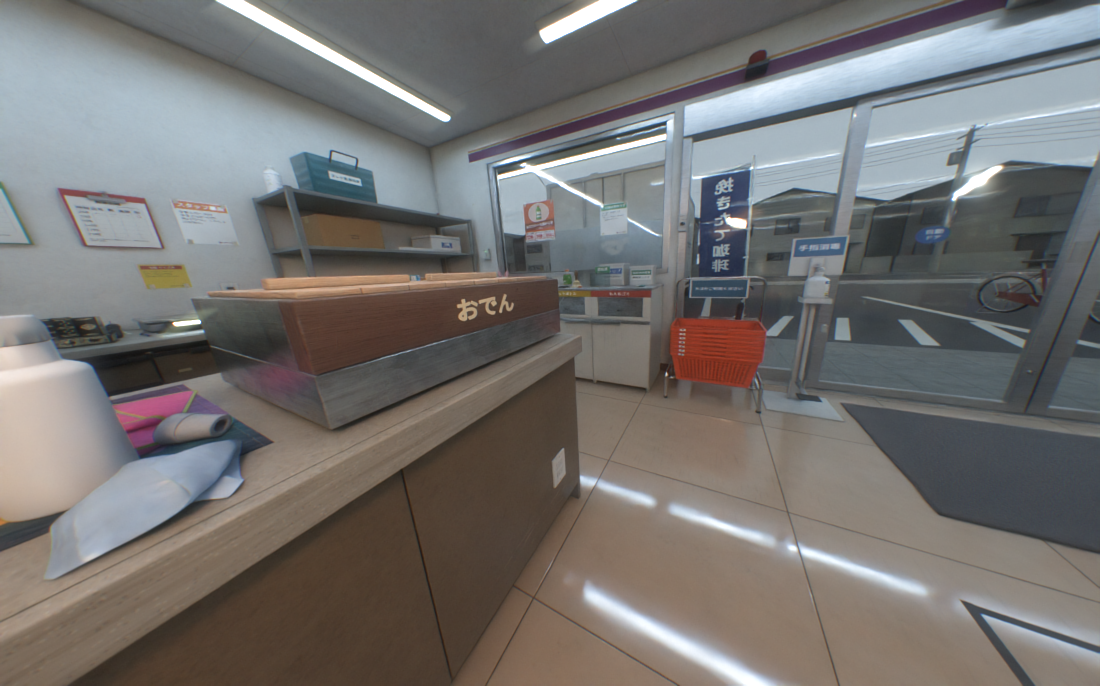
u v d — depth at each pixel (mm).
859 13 1383
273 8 1326
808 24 1468
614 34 1552
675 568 781
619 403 1753
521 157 2410
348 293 385
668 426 1479
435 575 475
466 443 516
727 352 1573
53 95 1241
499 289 613
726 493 1031
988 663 577
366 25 1439
